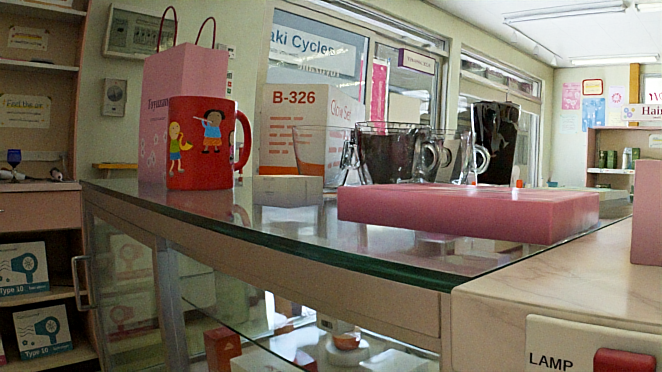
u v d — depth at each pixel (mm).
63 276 1324
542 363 134
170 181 451
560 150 6624
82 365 1211
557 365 132
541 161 6429
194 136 455
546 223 245
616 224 350
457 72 4402
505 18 4250
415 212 277
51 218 1111
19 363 970
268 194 361
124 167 1563
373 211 290
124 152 1684
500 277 172
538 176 6454
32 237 1239
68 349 1202
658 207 199
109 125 1598
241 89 2314
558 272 184
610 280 172
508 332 144
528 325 136
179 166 449
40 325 1096
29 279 1058
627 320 128
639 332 123
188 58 531
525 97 5843
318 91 606
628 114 3607
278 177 357
